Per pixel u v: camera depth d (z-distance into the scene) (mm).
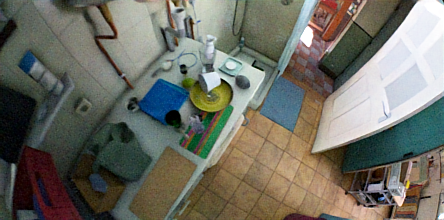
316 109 1671
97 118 587
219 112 655
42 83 203
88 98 484
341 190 1240
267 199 1257
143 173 539
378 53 711
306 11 733
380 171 837
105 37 332
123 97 677
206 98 663
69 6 191
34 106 203
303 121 1596
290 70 1906
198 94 667
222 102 652
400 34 332
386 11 490
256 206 1230
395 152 588
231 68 737
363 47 1128
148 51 684
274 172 1366
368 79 821
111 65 522
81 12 249
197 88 671
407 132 485
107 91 577
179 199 508
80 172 430
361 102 869
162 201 492
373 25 787
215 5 902
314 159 1414
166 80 720
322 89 1811
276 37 1453
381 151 795
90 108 486
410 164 391
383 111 516
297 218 985
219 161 1405
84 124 516
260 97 1538
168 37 694
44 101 266
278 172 1365
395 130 670
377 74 689
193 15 795
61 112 365
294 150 1457
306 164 1394
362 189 1079
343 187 1253
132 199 490
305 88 1795
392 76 488
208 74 608
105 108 613
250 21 1468
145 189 505
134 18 475
